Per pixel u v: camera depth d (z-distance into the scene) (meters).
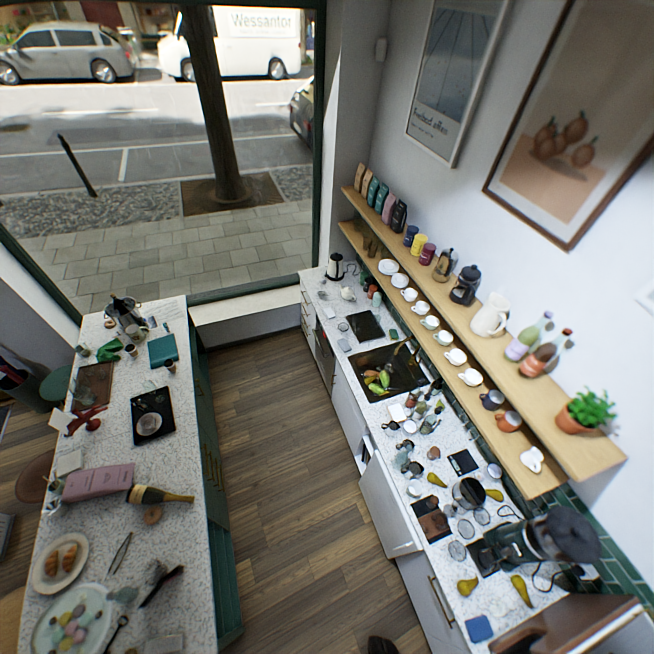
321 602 2.092
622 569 1.241
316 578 2.173
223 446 2.741
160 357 2.235
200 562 1.490
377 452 1.912
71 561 1.447
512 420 1.501
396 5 1.710
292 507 2.453
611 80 0.909
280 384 3.175
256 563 2.212
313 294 2.749
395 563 2.247
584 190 1.036
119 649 1.297
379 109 2.095
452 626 1.515
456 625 1.468
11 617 1.524
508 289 1.446
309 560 2.237
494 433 1.485
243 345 3.477
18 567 2.150
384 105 2.030
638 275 0.971
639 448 1.085
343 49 1.821
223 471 2.605
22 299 2.258
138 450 1.815
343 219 2.729
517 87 1.188
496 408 1.536
